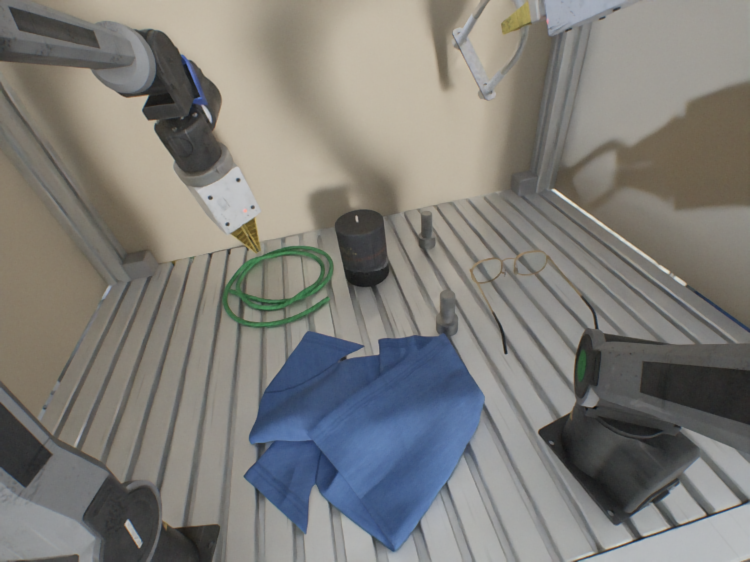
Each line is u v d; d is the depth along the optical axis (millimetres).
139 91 345
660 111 496
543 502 331
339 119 612
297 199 683
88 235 596
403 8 536
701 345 172
